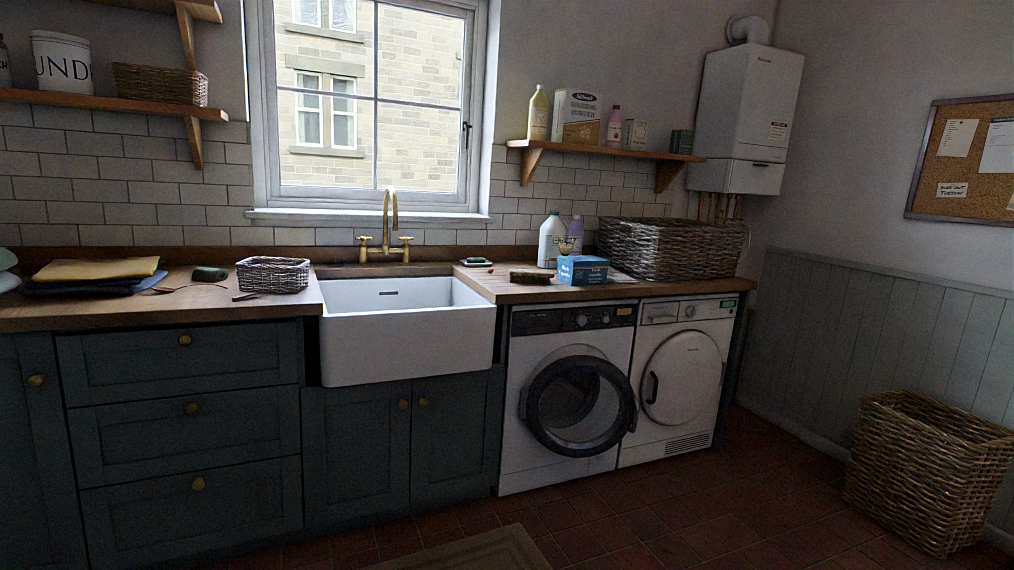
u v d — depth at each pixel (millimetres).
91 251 1681
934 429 1803
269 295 1493
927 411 2085
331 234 2003
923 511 1851
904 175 2171
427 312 1591
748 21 2488
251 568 1588
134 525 1421
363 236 1985
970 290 1965
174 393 1374
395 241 2119
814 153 2535
